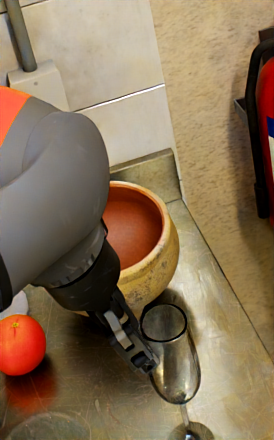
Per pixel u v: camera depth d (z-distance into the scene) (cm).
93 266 73.7
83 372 110.5
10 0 110.9
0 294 56.3
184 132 133.2
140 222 122.8
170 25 122.7
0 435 105.2
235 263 150.7
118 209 124.1
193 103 130.8
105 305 76.2
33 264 57.9
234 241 147.9
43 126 62.6
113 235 124.2
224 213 144.0
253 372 105.3
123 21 119.5
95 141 64.7
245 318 112.7
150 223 121.6
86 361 111.9
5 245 55.8
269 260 152.4
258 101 122.7
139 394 105.9
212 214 143.4
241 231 147.1
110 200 123.4
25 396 109.3
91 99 124.7
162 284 109.1
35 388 110.0
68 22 117.3
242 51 128.2
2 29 115.3
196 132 133.8
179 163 136.1
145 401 104.9
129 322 79.5
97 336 115.1
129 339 75.1
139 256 121.3
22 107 64.6
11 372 109.3
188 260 123.8
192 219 131.3
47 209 58.3
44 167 59.3
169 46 124.5
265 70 121.8
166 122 130.3
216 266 121.7
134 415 103.6
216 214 143.7
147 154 132.5
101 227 72.8
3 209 56.3
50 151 60.3
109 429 102.6
